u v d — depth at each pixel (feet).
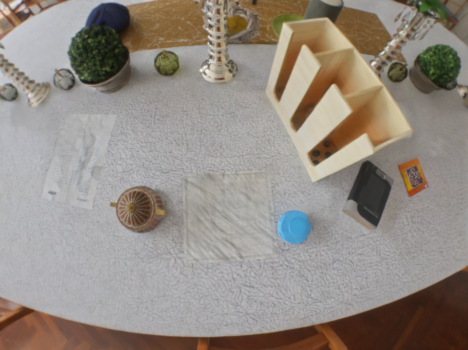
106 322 1.251
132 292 1.347
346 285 1.370
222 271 1.425
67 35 2.272
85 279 1.354
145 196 1.416
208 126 1.791
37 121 1.816
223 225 1.533
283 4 2.414
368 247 1.468
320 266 1.431
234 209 1.572
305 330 3.171
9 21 4.731
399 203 1.586
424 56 1.729
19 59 2.182
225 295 1.364
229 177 1.649
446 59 1.484
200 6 2.356
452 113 1.958
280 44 1.296
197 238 1.499
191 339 3.120
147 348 3.011
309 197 1.608
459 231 1.465
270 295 1.363
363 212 1.471
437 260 1.384
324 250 1.472
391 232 1.502
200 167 1.676
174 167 1.673
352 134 1.432
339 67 1.248
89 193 1.588
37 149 1.711
